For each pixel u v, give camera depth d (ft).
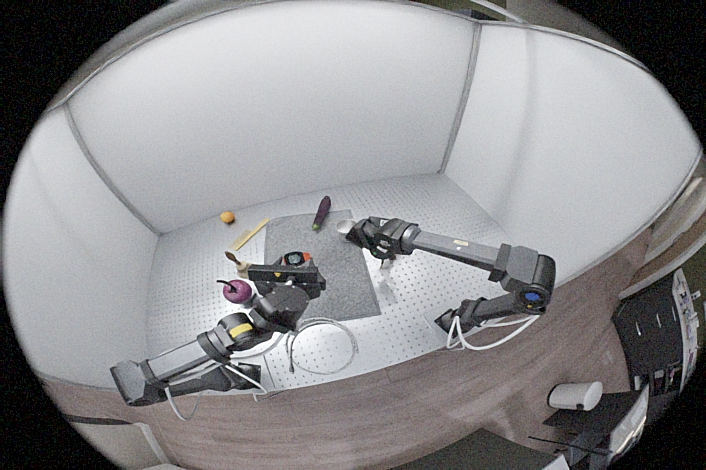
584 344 3.526
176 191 2.299
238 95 1.532
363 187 3.391
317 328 2.043
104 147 1.055
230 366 1.359
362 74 1.727
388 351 1.904
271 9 0.538
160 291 2.173
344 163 3.009
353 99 2.053
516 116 1.736
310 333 2.007
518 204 2.429
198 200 2.621
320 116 2.171
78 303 0.814
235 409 2.913
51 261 0.521
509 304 1.134
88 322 0.867
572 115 1.062
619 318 3.374
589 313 4.094
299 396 3.304
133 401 0.379
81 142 0.678
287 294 1.009
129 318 1.573
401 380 3.572
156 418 2.085
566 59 0.539
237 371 1.307
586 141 1.106
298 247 2.637
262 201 3.156
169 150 1.727
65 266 0.734
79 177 0.887
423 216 3.003
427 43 1.336
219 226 2.886
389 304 2.224
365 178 3.425
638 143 0.534
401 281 2.400
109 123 0.846
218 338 0.815
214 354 0.759
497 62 1.322
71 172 0.712
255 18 0.608
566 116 1.138
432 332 2.016
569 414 1.948
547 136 1.525
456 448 2.202
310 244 2.666
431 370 3.681
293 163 2.723
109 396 1.802
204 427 2.391
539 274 0.839
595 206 1.349
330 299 2.230
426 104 2.318
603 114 0.714
